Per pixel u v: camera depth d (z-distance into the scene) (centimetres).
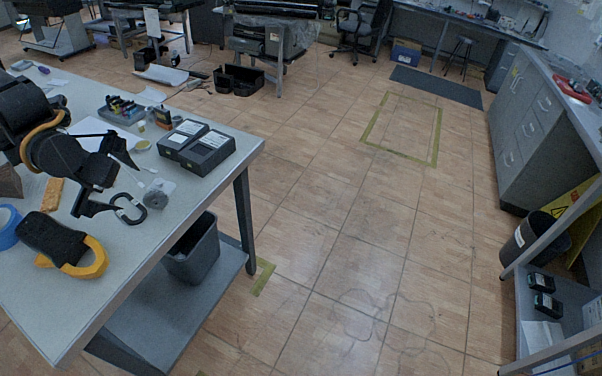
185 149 69.3
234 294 127.4
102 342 49.9
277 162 197.4
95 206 43.0
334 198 178.4
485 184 204.8
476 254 156.8
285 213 165.7
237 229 154.0
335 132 231.6
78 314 41.7
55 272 46.1
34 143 31.1
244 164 77.0
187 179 68.2
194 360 104.2
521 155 167.3
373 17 300.2
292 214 165.8
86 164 37.8
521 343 102.1
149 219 58.4
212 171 71.1
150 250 53.1
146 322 93.0
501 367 106.8
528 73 190.0
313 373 106.3
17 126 30.4
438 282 141.8
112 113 85.5
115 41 325.1
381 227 165.3
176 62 305.8
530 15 317.9
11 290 41.5
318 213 168.3
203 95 256.2
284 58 241.2
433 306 131.8
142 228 56.5
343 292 133.9
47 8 256.4
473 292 138.6
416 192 190.1
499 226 174.7
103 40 361.6
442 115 277.2
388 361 111.8
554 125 135.2
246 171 88.5
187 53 329.2
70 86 98.5
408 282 140.7
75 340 38.6
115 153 47.8
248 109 244.4
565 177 148.6
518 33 309.4
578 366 92.8
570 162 142.0
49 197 56.9
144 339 88.6
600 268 130.8
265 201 170.7
